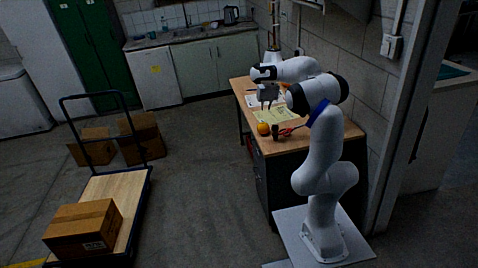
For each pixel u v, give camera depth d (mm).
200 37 3311
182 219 2121
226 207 2161
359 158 1634
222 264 1767
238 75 3679
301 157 1556
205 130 3171
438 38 1065
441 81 1560
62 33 3262
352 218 1882
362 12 1271
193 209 2190
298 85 894
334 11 1584
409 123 1289
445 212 1862
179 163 2717
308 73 930
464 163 2208
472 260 1580
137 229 2099
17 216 2398
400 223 1839
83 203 1816
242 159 2635
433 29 1025
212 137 3028
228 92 3865
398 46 1131
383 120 1341
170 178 2545
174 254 1875
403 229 1800
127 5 3537
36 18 3032
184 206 2230
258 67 1203
